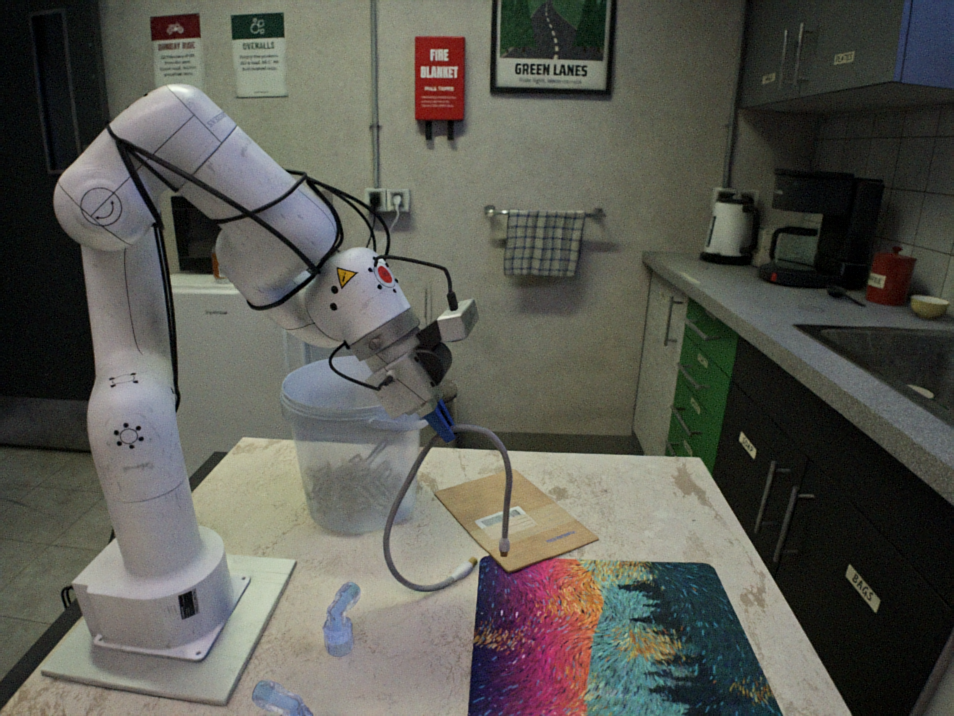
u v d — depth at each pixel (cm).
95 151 41.2
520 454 96.9
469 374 236.6
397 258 55.5
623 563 70.0
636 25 189.4
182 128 42.8
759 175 204.7
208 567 55.9
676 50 191.5
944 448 66.6
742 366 132.6
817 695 51.1
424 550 72.5
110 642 53.4
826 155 191.3
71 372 221.4
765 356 120.8
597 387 236.3
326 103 202.4
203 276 185.1
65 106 185.1
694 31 189.0
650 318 216.5
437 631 59.6
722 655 56.0
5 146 190.7
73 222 41.3
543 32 191.1
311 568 68.4
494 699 51.3
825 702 50.3
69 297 210.2
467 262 220.7
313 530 75.6
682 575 67.8
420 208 214.3
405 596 64.5
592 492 86.1
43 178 194.5
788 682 52.8
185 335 172.3
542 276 221.3
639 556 71.9
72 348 217.7
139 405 48.2
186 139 43.2
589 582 66.7
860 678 80.7
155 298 57.7
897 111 152.3
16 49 178.8
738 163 203.6
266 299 54.3
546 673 54.2
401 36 193.7
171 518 52.4
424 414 58.3
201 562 56.3
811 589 97.4
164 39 195.4
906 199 149.8
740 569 69.2
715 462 146.9
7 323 215.1
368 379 55.5
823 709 49.6
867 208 148.1
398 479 78.7
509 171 208.4
